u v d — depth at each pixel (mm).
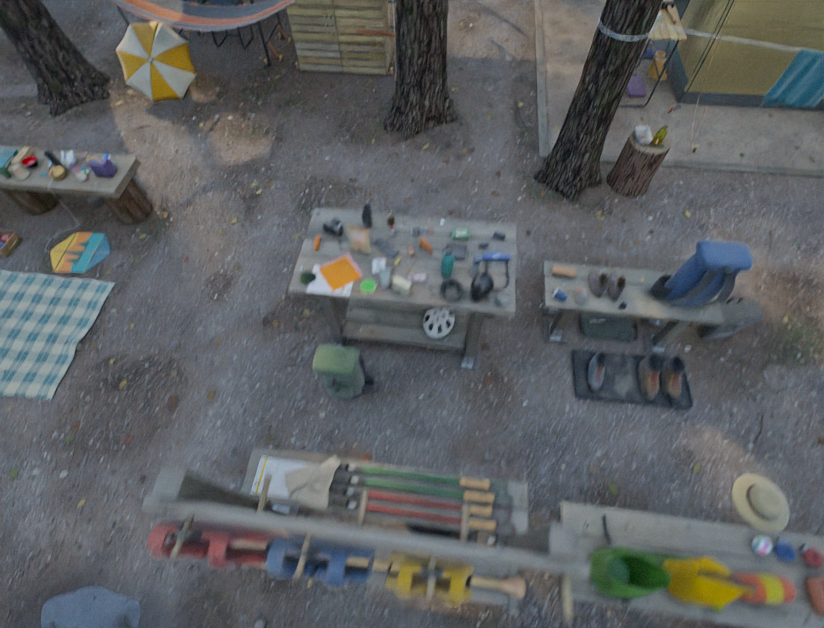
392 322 2970
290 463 2195
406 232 2669
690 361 3033
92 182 3437
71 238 3737
